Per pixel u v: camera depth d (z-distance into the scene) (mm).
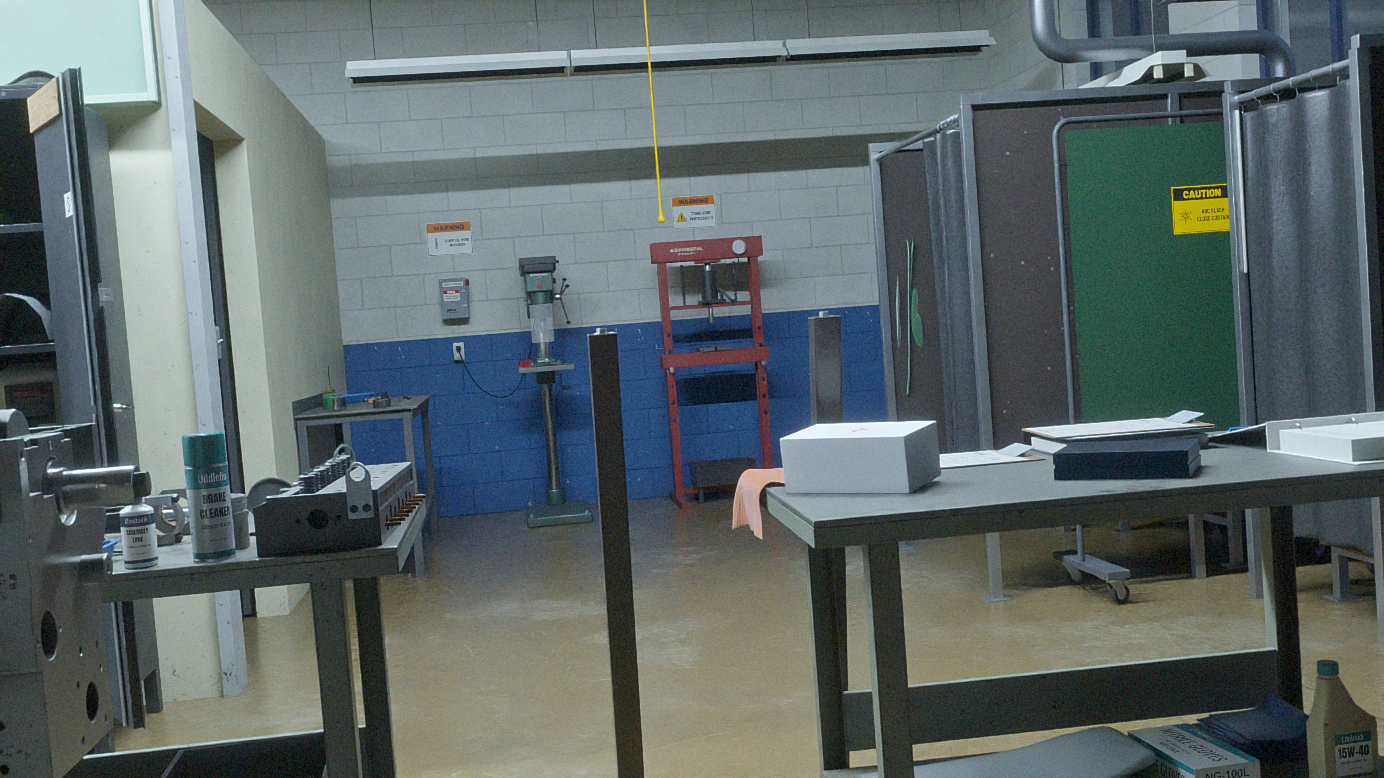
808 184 9314
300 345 7082
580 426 9173
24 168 4436
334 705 2211
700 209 9219
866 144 9357
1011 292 5240
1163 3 4972
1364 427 2404
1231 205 4895
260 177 6282
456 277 9022
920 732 2750
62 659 1294
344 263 8922
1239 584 5214
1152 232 5209
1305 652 4195
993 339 5238
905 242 6501
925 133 5669
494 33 8991
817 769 3457
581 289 9136
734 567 6397
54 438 1356
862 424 2471
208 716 4431
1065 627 4745
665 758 3639
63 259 3714
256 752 2675
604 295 9158
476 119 8998
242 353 6009
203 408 4618
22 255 4446
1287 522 2827
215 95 5388
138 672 3586
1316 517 4639
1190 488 2134
